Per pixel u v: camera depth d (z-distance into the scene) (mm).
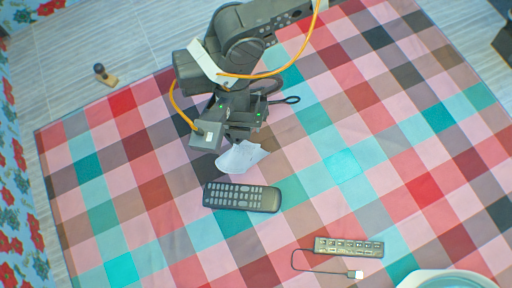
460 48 913
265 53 946
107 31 1023
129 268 774
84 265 783
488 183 778
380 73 900
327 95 888
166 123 894
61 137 905
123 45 997
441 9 964
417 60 907
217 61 549
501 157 797
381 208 780
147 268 771
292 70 921
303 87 901
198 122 553
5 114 884
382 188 795
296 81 908
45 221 828
